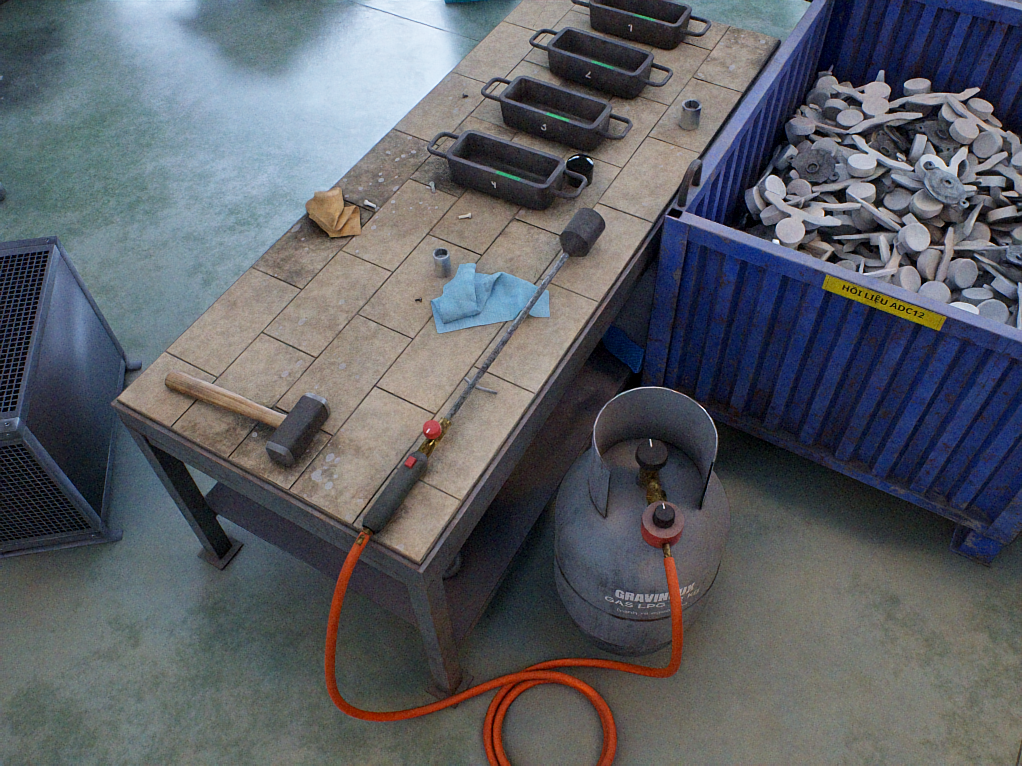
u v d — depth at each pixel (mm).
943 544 1911
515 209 1750
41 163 2749
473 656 1794
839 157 2066
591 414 1942
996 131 2088
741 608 1839
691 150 1843
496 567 1734
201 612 1866
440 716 1726
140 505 2022
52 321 1844
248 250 2499
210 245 2515
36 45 3131
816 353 1728
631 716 1716
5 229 2577
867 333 1627
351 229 1720
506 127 1903
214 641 1828
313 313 1603
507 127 1903
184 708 1749
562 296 1612
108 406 2081
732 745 1680
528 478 1851
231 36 3133
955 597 1840
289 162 2719
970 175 2072
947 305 1494
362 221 1742
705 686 1746
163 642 1829
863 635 1798
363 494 1379
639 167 1813
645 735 1695
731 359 1865
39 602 1889
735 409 1948
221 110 2883
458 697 1725
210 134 2811
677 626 1348
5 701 1766
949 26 2123
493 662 1786
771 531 1941
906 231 1838
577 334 1561
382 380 1509
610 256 1668
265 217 2577
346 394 1493
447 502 1366
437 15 3176
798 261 1563
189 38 3133
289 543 1777
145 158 2749
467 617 1675
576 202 1757
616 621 1601
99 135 2823
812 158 2056
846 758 1660
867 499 1981
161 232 2552
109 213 2605
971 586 1853
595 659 1743
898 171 2023
